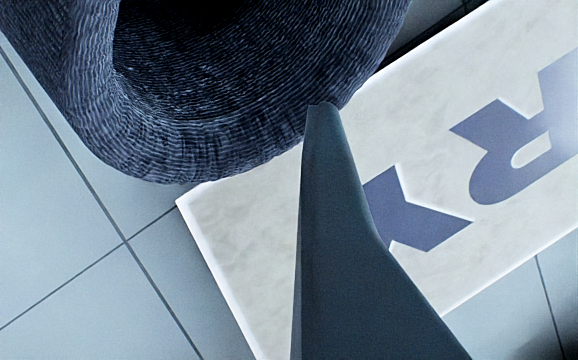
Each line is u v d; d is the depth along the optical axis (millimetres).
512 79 408
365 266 141
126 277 399
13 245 371
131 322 411
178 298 415
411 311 135
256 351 427
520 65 406
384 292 137
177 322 420
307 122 167
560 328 533
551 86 417
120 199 380
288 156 383
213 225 385
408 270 439
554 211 457
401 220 422
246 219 390
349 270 140
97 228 382
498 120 415
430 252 439
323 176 155
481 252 452
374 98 385
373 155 399
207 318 427
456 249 444
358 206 151
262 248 400
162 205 389
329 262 141
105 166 371
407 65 383
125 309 407
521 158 432
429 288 450
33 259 377
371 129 392
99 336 408
